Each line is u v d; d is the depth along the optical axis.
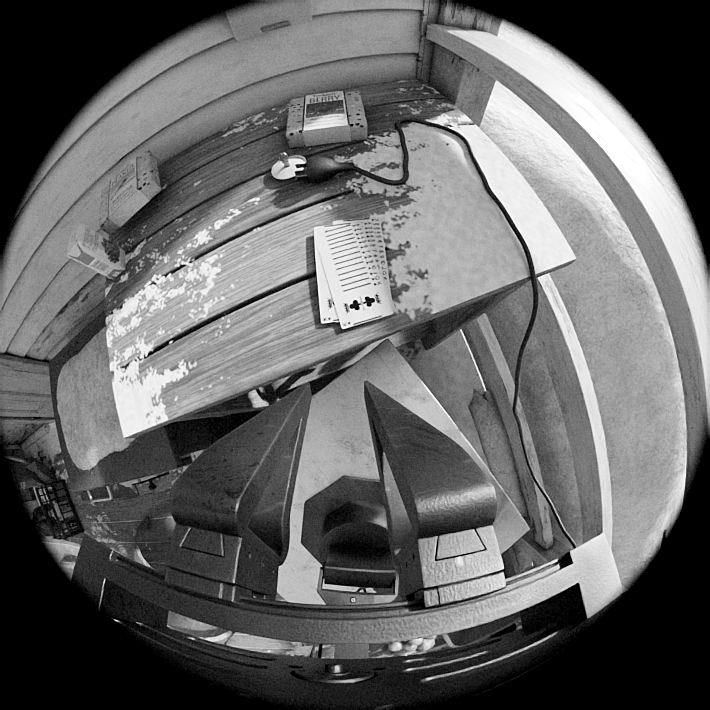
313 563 0.394
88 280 0.476
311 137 0.290
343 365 0.826
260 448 0.071
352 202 0.289
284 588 0.385
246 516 0.054
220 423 0.703
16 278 0.267
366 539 0.324
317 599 0.379
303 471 0.422
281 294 0.276
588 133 0.145
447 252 0.274
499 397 0.754
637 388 0.459
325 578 0.264
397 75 0.334
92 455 0.438
